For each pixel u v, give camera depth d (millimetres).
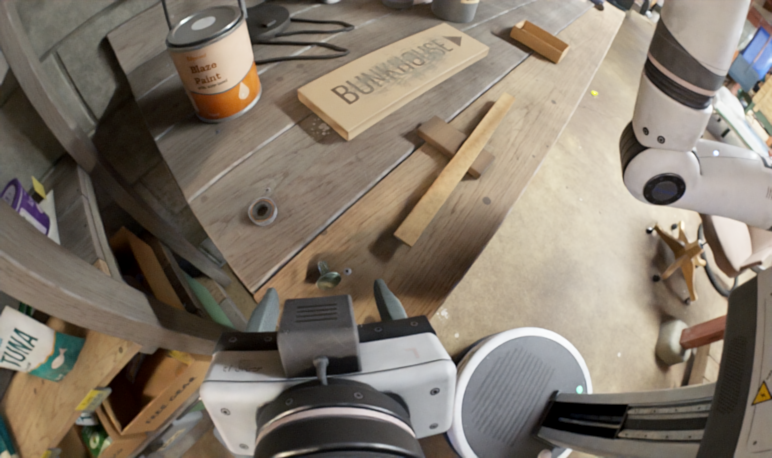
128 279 455
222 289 946
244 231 279
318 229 295
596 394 584
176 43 244
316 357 100
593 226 1462
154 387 417
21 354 90
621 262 1363
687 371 1026
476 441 668
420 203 311
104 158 417
